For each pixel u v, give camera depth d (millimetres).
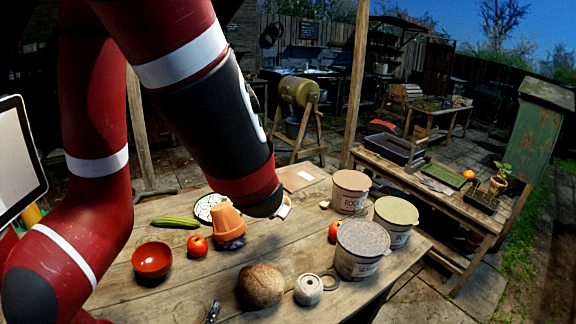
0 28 1684
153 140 3094
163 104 197
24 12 1832
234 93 222
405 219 712
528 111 1244
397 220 709
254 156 283
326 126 4325
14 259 188
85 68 240
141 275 563
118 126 309
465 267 1244
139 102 1351
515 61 7240
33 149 261
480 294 1263
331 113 5112
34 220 1224
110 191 328
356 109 2428
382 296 828
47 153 2621
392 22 5308
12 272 176
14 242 214
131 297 534
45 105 2097
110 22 139
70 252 243
